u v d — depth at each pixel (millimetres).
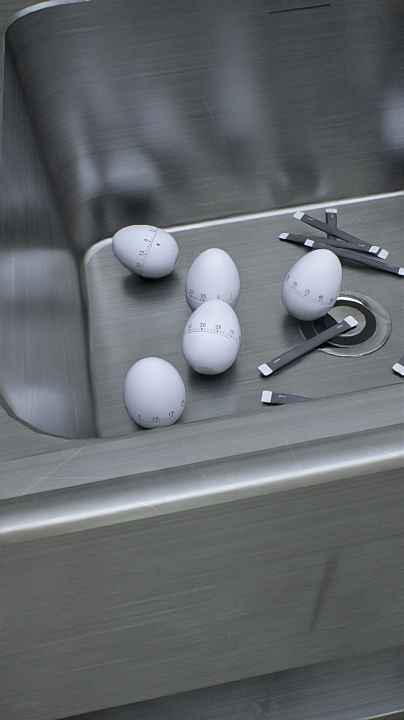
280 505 257
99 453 261
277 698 766
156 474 252
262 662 435
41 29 572
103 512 243
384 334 628
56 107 621
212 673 432
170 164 695
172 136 672
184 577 307
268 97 661
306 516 268
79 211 700
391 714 749
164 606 329
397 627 433
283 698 766
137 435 265
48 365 422
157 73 623
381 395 271
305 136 700
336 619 396
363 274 686
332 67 650
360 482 255
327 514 271
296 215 727
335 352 617
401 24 632
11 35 547
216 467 252
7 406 282
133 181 701
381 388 274
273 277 690
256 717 754
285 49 629
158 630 353
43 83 599
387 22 628
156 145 676
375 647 459
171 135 671
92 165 678
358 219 745
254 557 304
